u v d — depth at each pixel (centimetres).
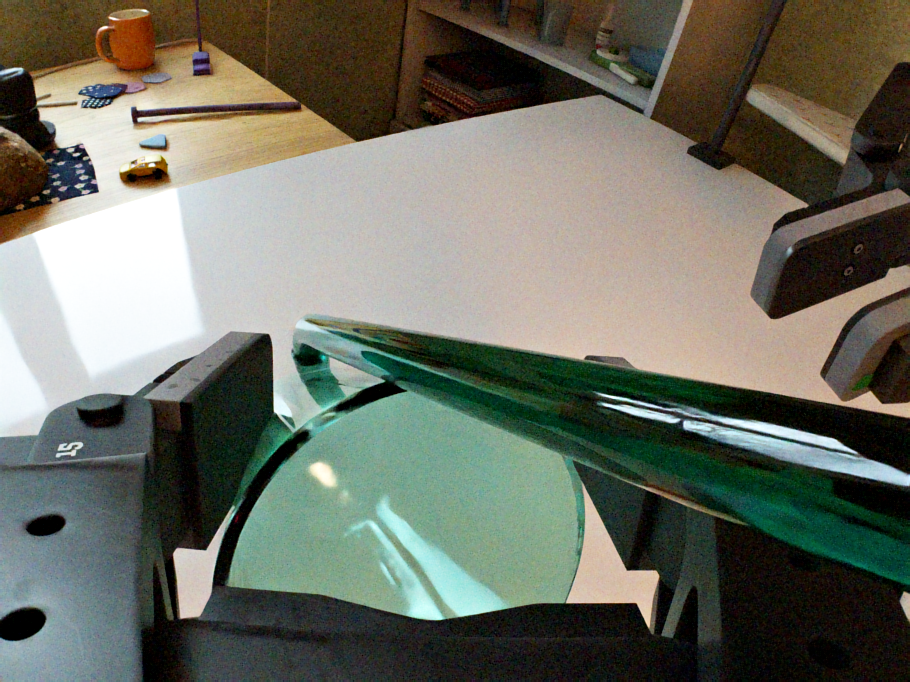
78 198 59.5
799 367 47.8
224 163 69.5
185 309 40.3
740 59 116.8
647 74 114.2
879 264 11.4
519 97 155.8
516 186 62.6
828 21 101.3
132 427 5.5
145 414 5.8
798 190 121.9
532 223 57.2
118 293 40.3
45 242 43.1
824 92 108.4
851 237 10.3
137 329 38.1
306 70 139.2
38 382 33.2
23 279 39.6
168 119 76.8
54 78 84.2
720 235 63.3
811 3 102.1
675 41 94.7
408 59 151.1
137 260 43.3
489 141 70.6
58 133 70.1
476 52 159.8
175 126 75.4
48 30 91.8
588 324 46.8
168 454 6.2
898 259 11.9
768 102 92.8
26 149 55.5
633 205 64.5
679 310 50.6
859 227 10.2
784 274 10.6
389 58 154.4
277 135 77.3
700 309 51.4
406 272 47.7
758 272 11.3
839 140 82.2
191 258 44.6
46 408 32.0
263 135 76.7
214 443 7.3
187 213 49.0
